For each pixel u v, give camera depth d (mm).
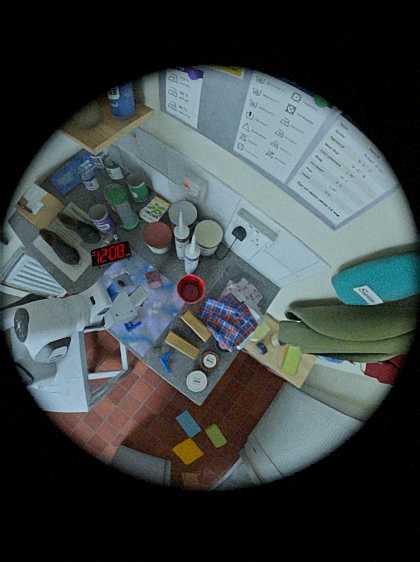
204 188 587
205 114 386
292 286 770
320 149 301
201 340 731
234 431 1453
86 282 724
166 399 1452
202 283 693
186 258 612
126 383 1441
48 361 368
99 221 685
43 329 316
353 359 531
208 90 330
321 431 937
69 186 798
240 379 1563
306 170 352
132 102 408
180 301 754
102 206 704
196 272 792
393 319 374
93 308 409
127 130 447
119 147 737
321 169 330
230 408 1496
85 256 746
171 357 702
